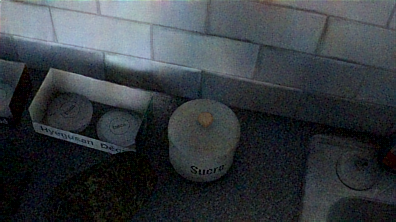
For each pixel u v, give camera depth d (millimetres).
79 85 851
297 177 819
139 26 773
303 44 737
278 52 759
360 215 840
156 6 734
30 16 798
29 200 772
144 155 826
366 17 674
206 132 757
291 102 843
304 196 798
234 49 772
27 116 853
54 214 674
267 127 867
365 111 824
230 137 759
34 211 763
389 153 794
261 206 789
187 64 819
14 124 830
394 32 685
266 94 839
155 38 786
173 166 811
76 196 675
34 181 790
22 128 840
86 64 867
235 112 880
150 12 745
